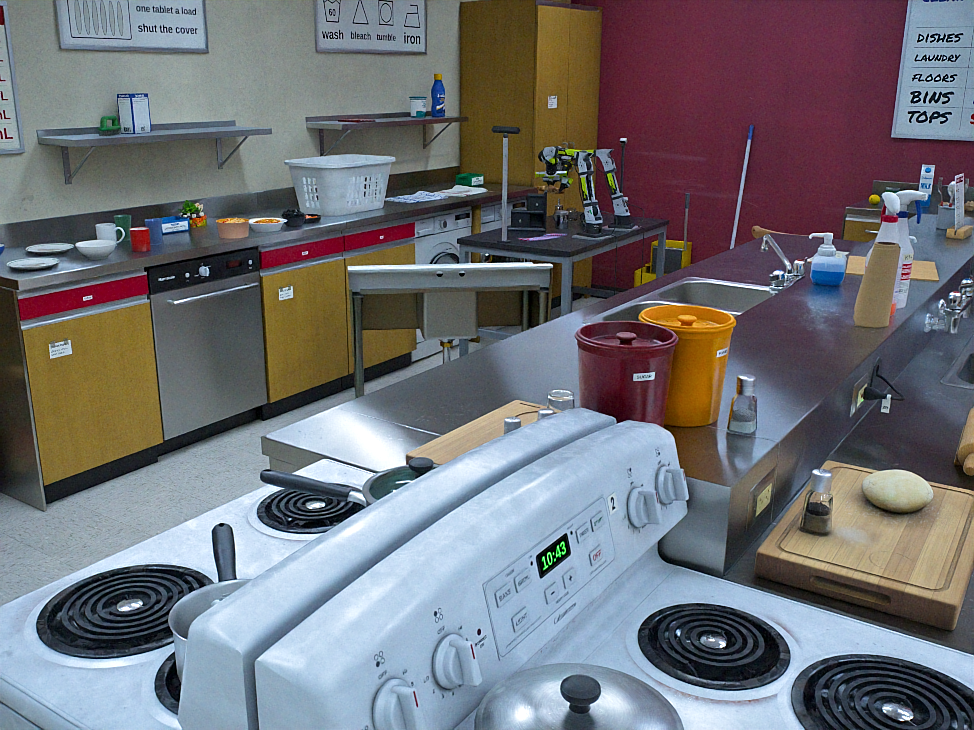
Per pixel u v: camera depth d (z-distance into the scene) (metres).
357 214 5.006
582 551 1.171
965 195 5.648
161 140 4.247
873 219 5.427
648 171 6.771
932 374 2.416
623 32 6.627
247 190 5.059
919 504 1.525
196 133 4.397
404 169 6.108
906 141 5.780
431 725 0.924
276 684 0.850
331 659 0.846
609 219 6.140
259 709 0.875
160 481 3.954
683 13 6.359
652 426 1.402
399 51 5.844
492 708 0.927
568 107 6.482
